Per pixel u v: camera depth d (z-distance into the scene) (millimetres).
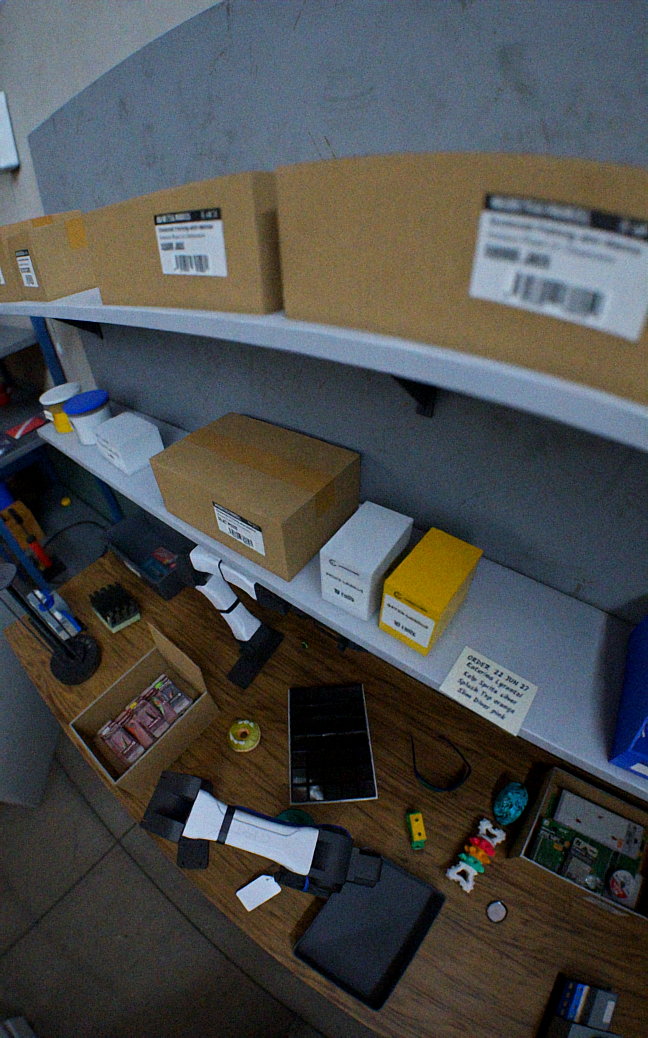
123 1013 851
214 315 348
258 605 1249
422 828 724
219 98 408
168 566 1381
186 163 506
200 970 1002
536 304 198
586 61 203
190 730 895
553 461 457
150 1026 829
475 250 202
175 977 975
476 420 494
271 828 473
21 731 1424
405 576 463
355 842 748
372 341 265
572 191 152
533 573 568
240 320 328
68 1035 751
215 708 950
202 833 442
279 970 1014
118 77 454
